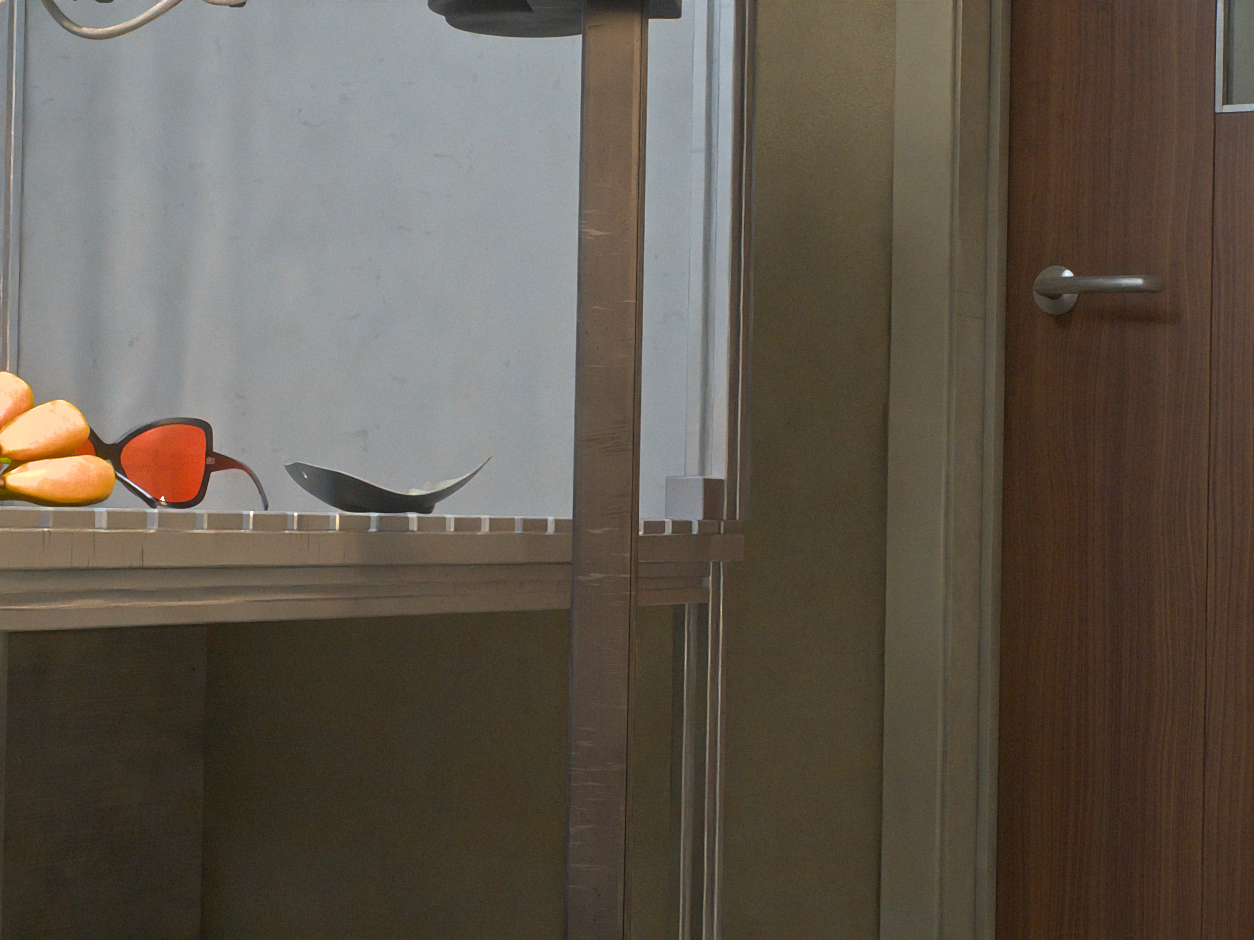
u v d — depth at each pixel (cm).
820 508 304.9
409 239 262.0
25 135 283.2
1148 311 300.2
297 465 228.2
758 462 308.4
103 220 278.4
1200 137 298.0
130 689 314.3
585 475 172.2
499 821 322.3
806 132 306.7
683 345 250.1
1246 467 294.9
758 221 309.1
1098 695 301.7
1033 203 306.4
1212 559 296.4
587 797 171.8
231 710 339.8
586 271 172.4
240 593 182.1
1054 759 303.8
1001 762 306.6
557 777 319.0
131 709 314.5
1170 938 297.5
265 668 337.7
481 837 323.4
